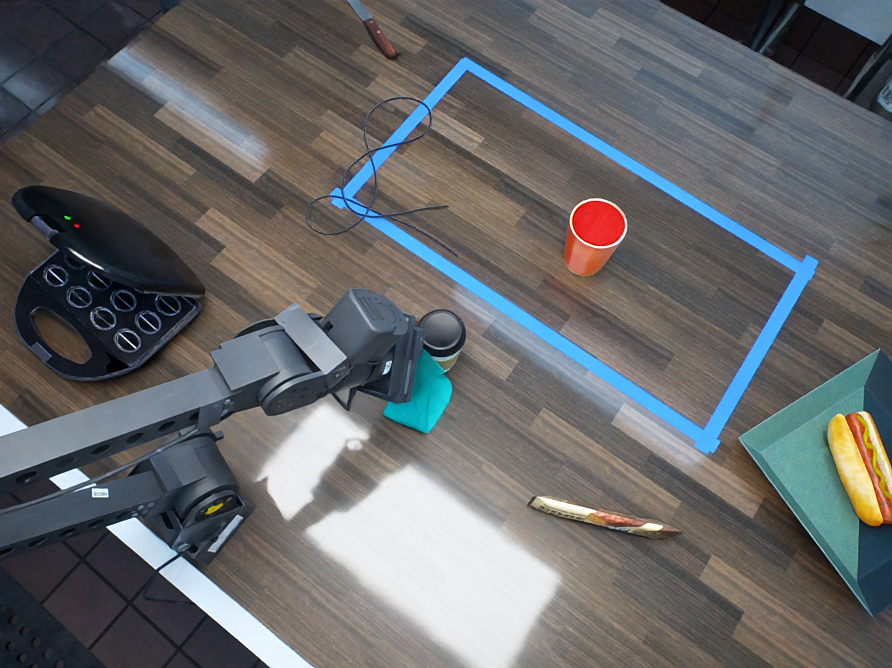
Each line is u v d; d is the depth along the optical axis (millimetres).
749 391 998
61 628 1598
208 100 1167
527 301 1042
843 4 2125
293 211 1090
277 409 665
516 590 887
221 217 1083
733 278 1066
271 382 640
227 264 1052
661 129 1170
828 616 886
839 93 2260
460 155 1139
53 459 533
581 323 1031
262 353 642
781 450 964
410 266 1059
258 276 1046
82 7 2313
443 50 1222
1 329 1003
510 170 1130
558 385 993
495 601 882
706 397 992
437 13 1254
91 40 2260
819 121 1185
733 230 1098
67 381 976
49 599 1624
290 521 912
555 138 1157
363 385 768
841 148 1165
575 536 915
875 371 993
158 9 2318
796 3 2116
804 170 1146
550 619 876
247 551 897
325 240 1072
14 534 615
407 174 1122
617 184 1126
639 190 1122
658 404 986
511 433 965
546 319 1032
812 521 929
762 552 913
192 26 1227
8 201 1083
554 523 920
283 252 1062
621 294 1051
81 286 986
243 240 1068
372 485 933
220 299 1030
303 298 1034
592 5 1272
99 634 1599
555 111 1178
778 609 887
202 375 621
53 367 943
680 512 930
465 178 1122
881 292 1064
